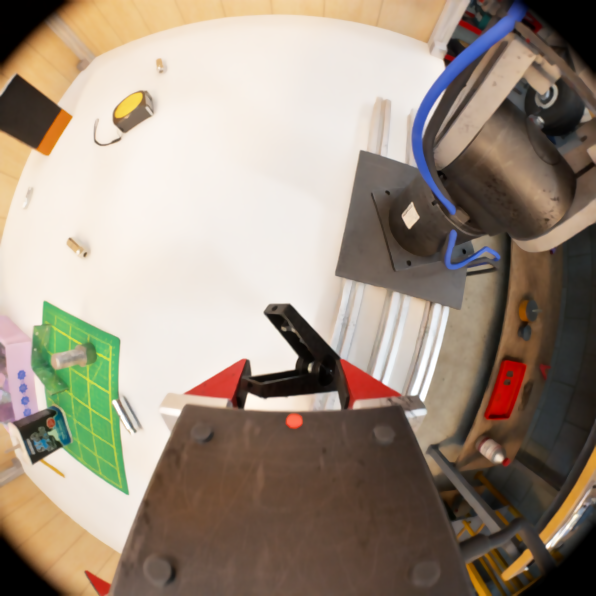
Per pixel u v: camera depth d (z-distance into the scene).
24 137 0.165
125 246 0.237
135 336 0.236
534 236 0.074
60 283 0.243
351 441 0.053
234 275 0.231
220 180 0.232
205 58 0.235
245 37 0.233
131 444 0.238
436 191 0.100
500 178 0.067
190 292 0.233
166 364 0.234
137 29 0.213
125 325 0.237
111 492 0.241
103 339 0.235
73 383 0.239
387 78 0.224
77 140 0.245
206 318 0.232
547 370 0.790
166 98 0.237
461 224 0.114
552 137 0.584
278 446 0.052
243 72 0.232
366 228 0.200
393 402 0.083
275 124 0.230
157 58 0.239
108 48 0.240
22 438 0.139
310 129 0.228
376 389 0.096
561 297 0.843
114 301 0.237
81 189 0.242
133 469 0.238
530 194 0.061
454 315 1.035
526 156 0.052
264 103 0.231
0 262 0.256
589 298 0.610
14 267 0.252
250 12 0.225
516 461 0.766
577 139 0.284
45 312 0.242
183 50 0.237
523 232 0.078
